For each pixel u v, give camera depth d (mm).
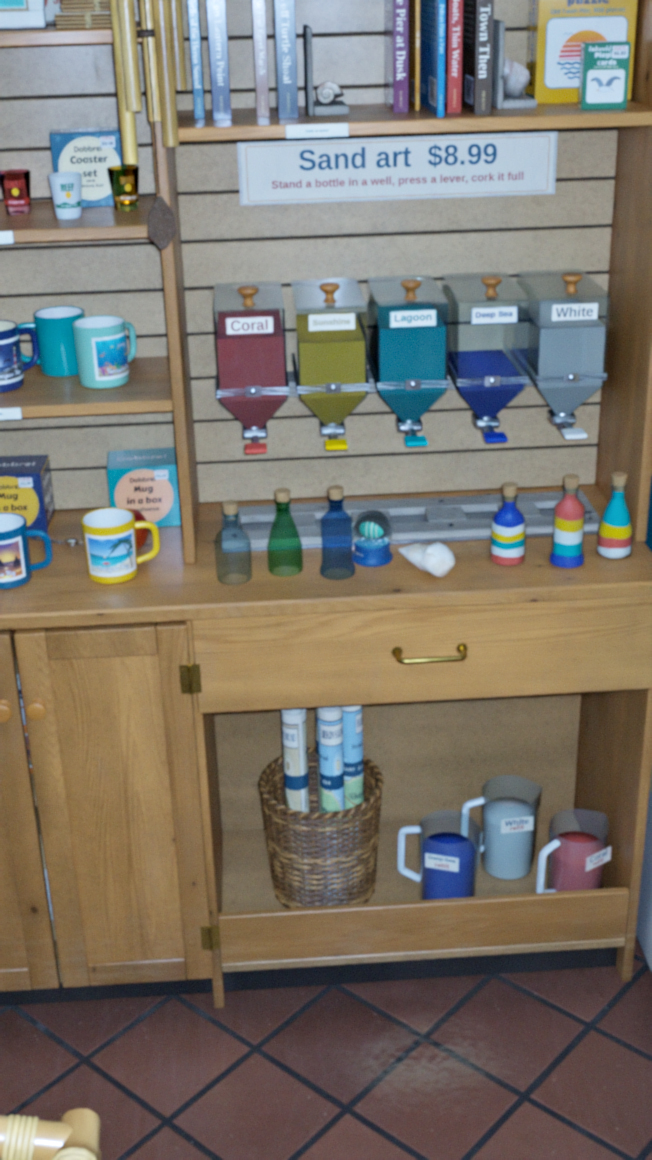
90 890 2195
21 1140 914
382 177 2129
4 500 2215
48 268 2159
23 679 2015
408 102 2046
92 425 2280
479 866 2526
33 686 2021
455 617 2018
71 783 2105
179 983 2360
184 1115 2125
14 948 2236
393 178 2131
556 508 2041
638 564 2072
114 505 2232
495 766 2623
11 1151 912
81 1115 939
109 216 1968
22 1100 2161
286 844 2344
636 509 2133
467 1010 2319
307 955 2301
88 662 2016
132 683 2036
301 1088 2169
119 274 2171
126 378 2085
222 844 2612
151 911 2221
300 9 2020
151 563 2123
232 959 2294
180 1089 2174
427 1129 2087
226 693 2048
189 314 2206
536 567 2072
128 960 2262
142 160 2098
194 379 2257
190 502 2071
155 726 2071
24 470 2208
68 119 2065
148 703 2053
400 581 2038
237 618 1995
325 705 2068
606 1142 2057
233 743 2562
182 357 2012
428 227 2171
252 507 2275
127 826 2146
